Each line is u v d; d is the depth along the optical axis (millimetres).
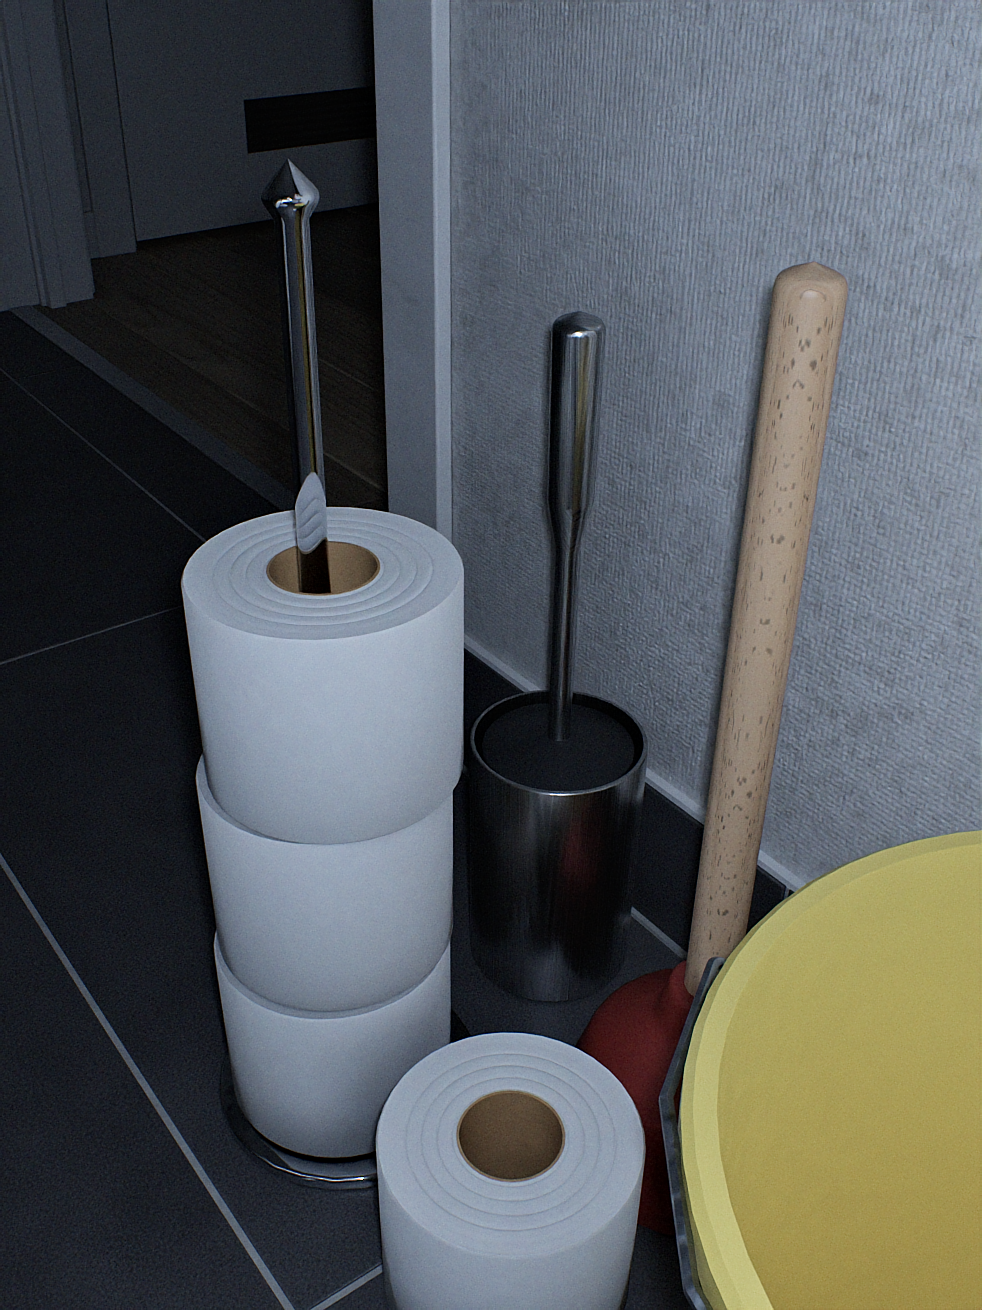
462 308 748
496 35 649
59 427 1411
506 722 701
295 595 502
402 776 519
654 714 723
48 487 1283
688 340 609
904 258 500
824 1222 514
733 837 544
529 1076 564
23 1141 645
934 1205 531
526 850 669
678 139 574
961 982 476
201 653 502
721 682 668
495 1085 560
